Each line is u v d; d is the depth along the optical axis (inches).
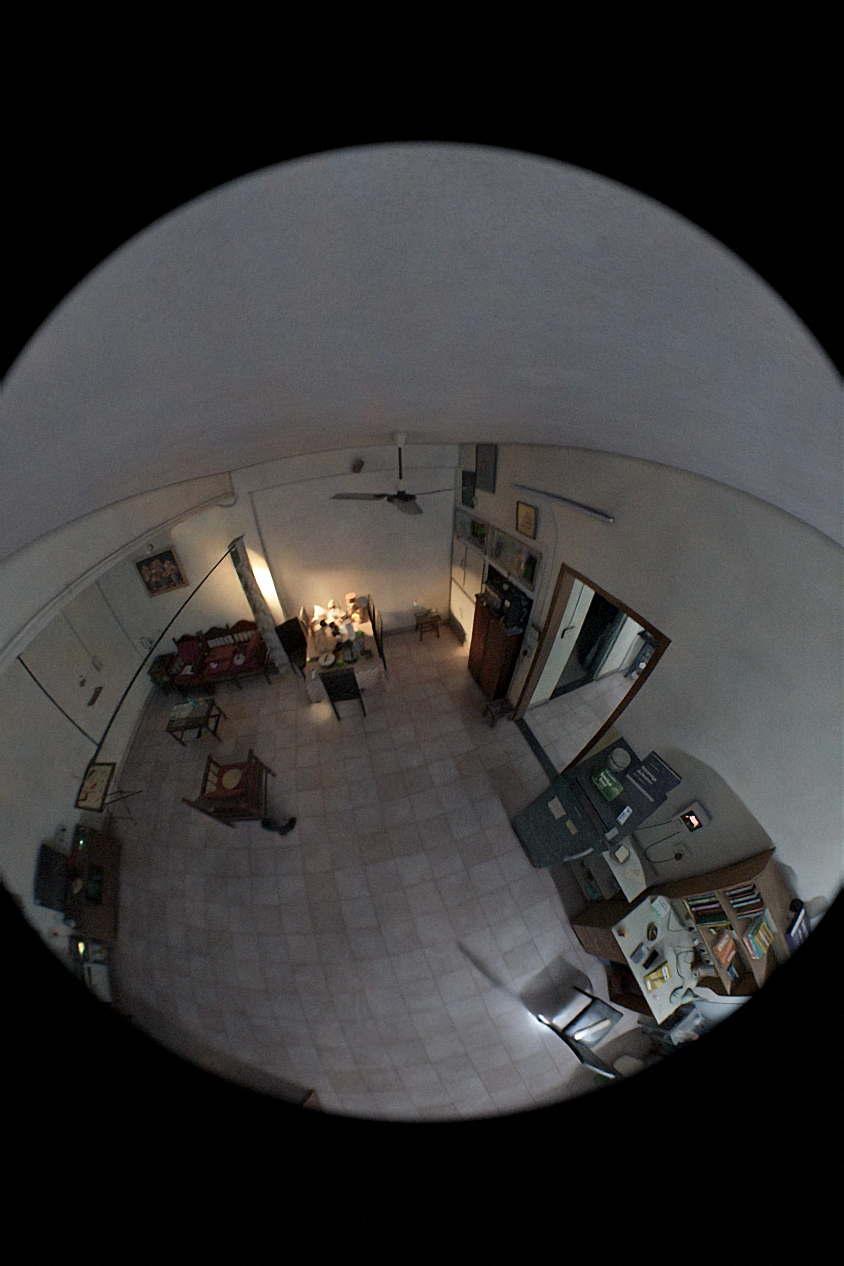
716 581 31.02
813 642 12.67
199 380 6.15
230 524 104.72
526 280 2.79
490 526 110.44
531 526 83.18
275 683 145.86
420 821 88.32
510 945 47.38
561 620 88.12
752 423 4.13
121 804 66.79
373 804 93.77
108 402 3.34
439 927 55.32
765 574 20.78
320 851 76.40
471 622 152.41
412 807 93.05
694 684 38.32
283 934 47.55
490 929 53.30
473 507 120.13
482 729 122.10
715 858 24.28
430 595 173.25
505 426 37.28
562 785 52.57
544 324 4.95
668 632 44.13
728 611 29.44
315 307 4.01
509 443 81.06
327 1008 26.62
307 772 103.48
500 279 2.97
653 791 41.23
